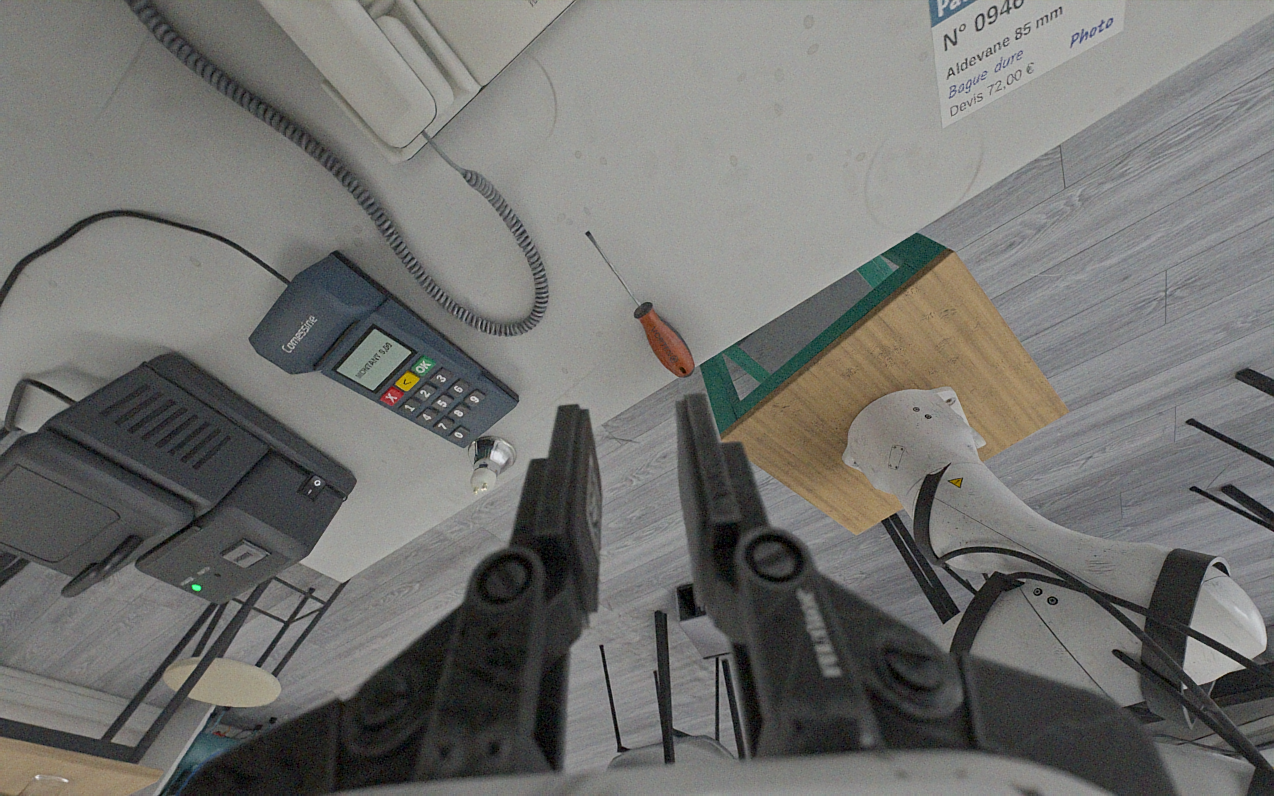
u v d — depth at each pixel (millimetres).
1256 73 898
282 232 324
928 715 56
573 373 405
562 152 300
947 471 545
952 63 278
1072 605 397
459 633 64
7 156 290
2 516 311
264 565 389
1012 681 60
